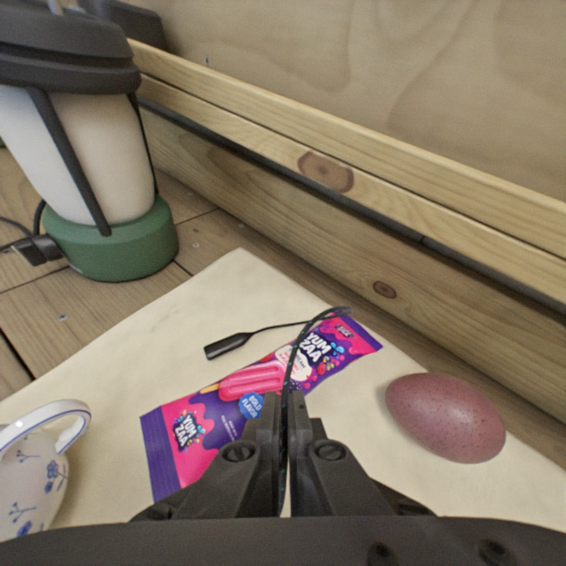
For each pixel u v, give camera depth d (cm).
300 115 13.2
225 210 35.7
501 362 22.4
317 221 26.5
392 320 26.9
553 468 18.9
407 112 17.4
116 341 18.8
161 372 17.9
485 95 14.7
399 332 25.8
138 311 21.1
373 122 19.0
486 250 11.3
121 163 17.1
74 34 11.8
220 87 15.4
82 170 15.5
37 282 21.1
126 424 15.3
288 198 27.2
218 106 16.5
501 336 21.1
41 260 19.4
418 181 11.5
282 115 13.9
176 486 12.3
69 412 10.2
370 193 13.2
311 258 30.1
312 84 20.2
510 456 18.8
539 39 12.5
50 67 11.7
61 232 18.5
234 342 19.7
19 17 10.5
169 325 20.7
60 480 11.2
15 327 18.1
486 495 16.6
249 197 31.0
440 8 13.9
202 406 14.6
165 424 14.6
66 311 19.8
